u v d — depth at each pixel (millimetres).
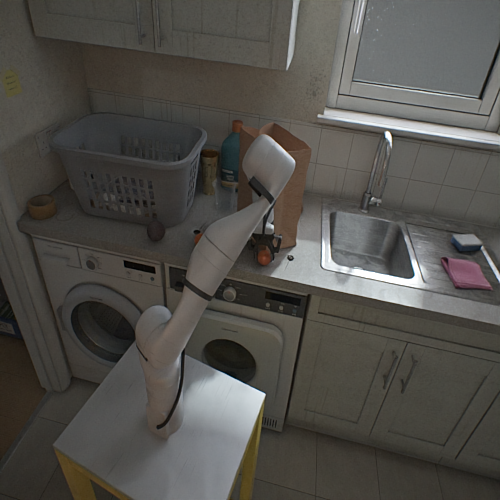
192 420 954
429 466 1719
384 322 1307
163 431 898
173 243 1348
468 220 1649
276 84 1537
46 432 1697
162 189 1304
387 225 1610
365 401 1526
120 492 822
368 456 1732
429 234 1550
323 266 1308
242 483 1248
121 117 1557
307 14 1388
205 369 1077
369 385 1483
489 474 1694
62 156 1300
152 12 1203
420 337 1297
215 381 1049
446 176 1573
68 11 1259
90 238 1334
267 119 1611
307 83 1509
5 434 1676
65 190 1579
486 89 1493
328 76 1479
